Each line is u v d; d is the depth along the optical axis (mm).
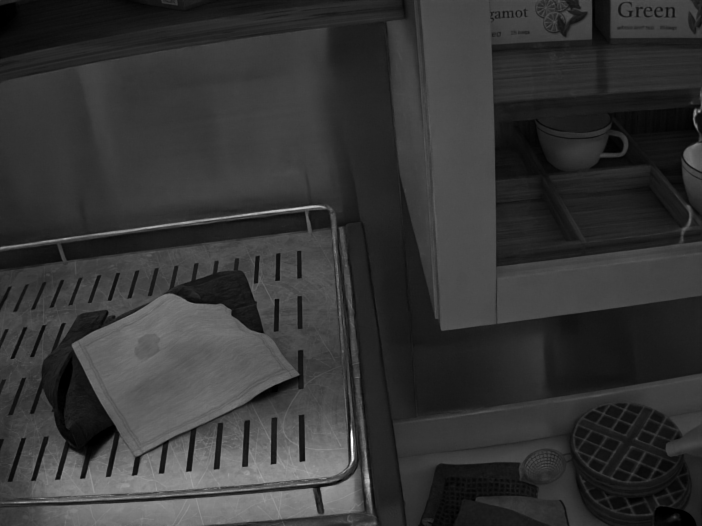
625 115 939
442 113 586
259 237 955
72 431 663
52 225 982
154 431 686
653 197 821
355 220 1005
